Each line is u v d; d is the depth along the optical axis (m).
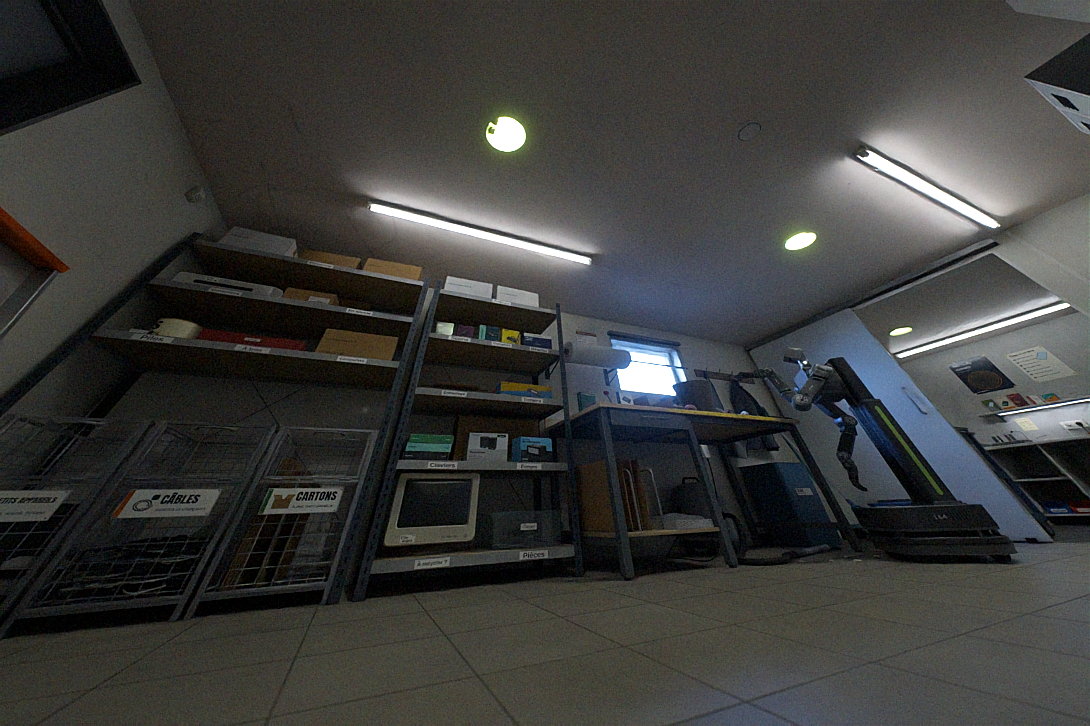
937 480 1.701
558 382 2.705
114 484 1.163
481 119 1.653
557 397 2.610
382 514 1.377
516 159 1.844
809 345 3.396
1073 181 2.104
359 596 1.203
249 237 2.047
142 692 0.585
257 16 1.290
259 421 1.804
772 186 2.058
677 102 1.615
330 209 2.095
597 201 2.112
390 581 1.568
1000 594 0.970
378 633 0.845
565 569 1.713
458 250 2.454
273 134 1.681
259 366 1.800
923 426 2.528
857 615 0.838
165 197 1.654
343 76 1.473
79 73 1.265
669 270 2.745
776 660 0.611
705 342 3.835
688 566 1.657
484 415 2.273
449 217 2.183
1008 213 2.322
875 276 2.917
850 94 1.610
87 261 1.370
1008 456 3.687
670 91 1.572
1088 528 2.712
